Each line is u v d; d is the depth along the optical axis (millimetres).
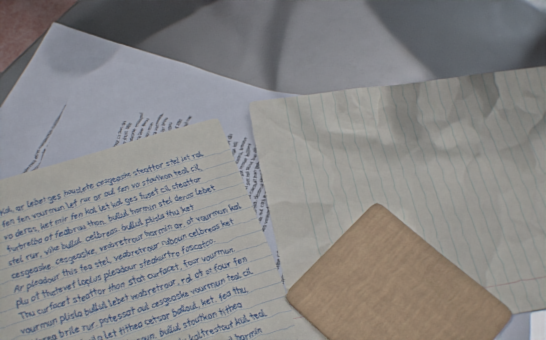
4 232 372
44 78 424
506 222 379
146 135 403
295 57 435
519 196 386
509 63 436
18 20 1568
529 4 460
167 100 415
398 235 370
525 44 443
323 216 379
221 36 443
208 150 399
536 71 428
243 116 411
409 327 347
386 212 376
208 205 382
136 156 396
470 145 403
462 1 461
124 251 367
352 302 352
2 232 372
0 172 391
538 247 372
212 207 381
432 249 367
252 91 420
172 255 367
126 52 433
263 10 454
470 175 393
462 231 376
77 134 404
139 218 377
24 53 434
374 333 345
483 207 383
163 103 414
